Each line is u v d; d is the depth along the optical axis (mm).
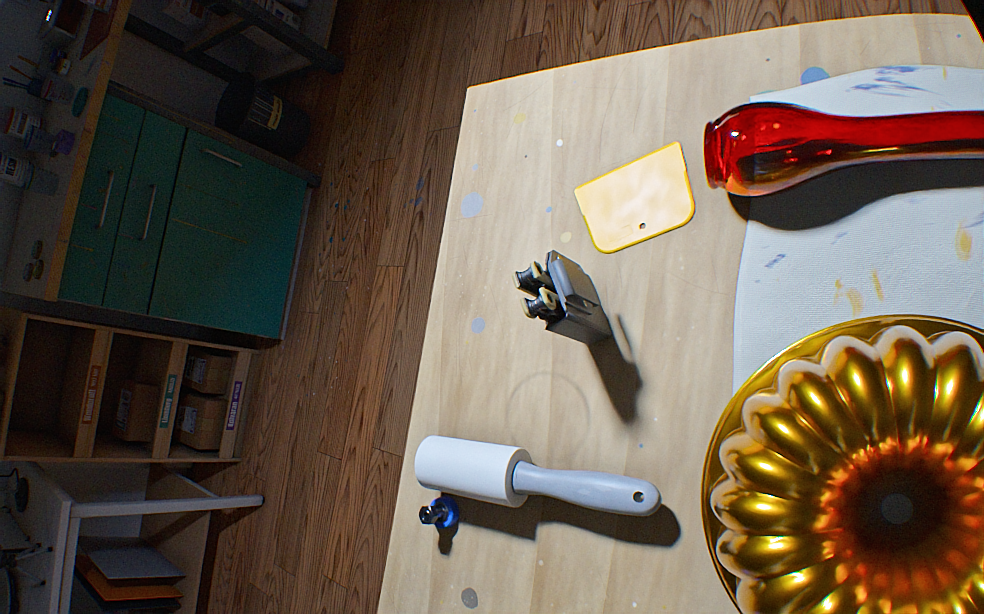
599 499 423
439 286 609
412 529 580
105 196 1554
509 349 539
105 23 1556
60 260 1489
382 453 1761
